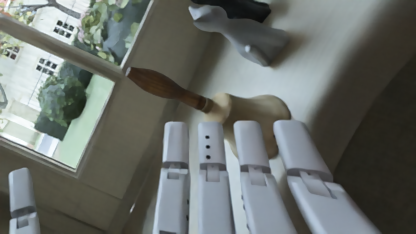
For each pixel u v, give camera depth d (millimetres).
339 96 271
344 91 271
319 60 290
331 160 271
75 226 521
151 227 440
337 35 287
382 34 271
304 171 143
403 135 308
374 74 271
